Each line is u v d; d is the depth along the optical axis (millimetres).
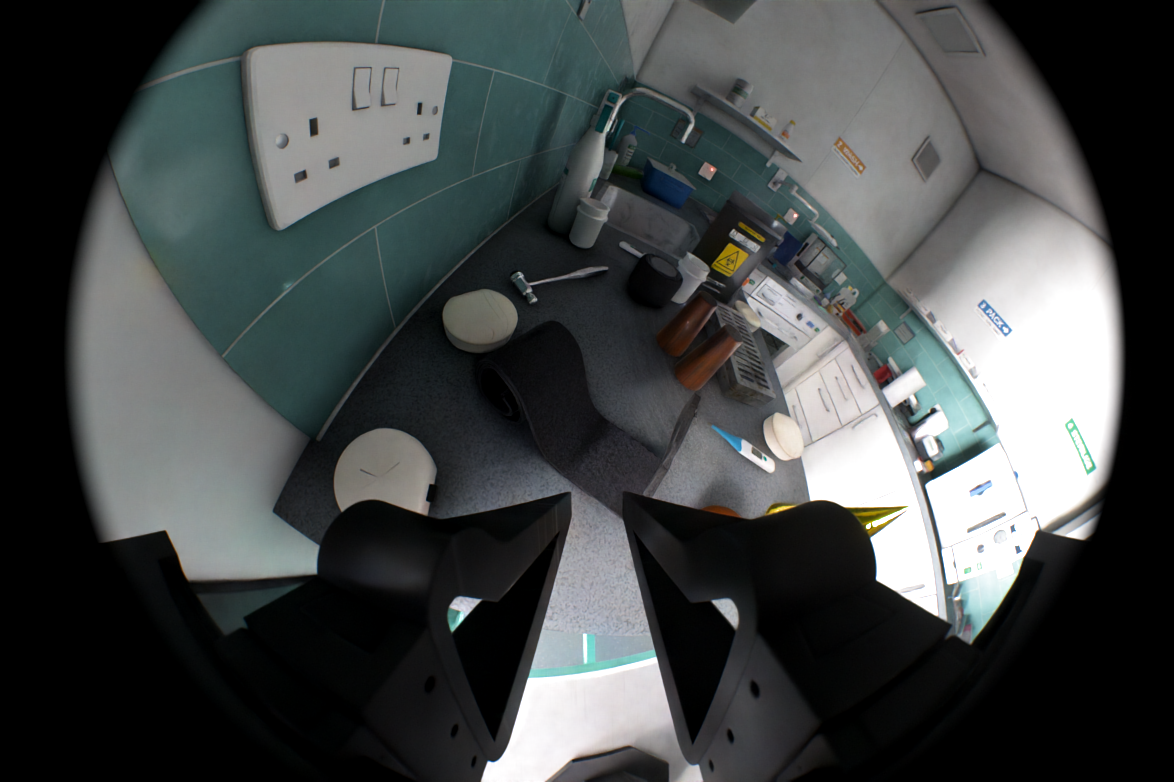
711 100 944
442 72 108
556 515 68
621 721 156
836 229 1291
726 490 265
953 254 798
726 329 287
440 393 217
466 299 256
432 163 172
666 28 742
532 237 431
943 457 705
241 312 63
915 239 1073
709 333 444
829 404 1262
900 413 981
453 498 171
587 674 203
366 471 132
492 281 329
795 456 310
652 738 139
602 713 162
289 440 117
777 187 1200
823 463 1155
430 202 200
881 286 1431
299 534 122
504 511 57
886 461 797
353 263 140
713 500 251
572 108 428
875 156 859
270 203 57
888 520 138
